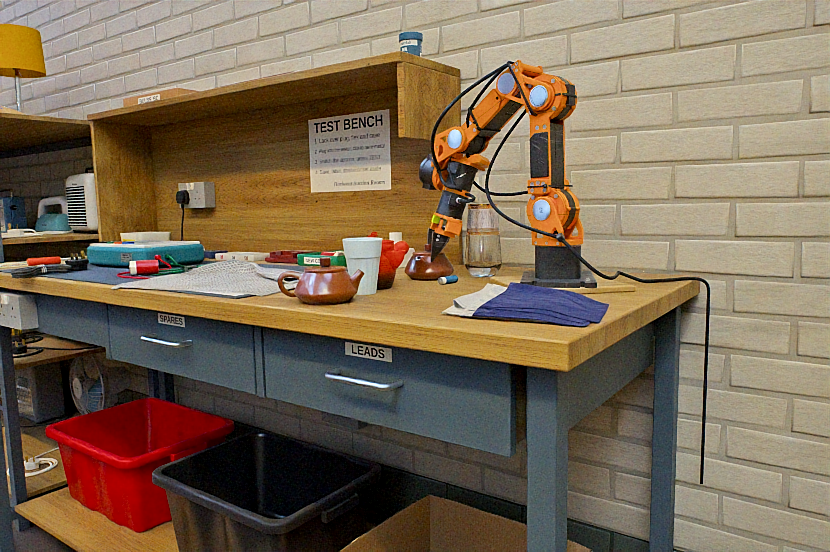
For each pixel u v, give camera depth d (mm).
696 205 1246
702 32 1205
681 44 1229
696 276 1241
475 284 1188
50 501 1947
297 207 1879
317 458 1719
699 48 1214
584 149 1369
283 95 1714
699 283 1240
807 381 1163
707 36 1201
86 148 2626
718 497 1280
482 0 1474
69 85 2652
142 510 1731
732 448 1251
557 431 757
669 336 1234
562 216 1087
